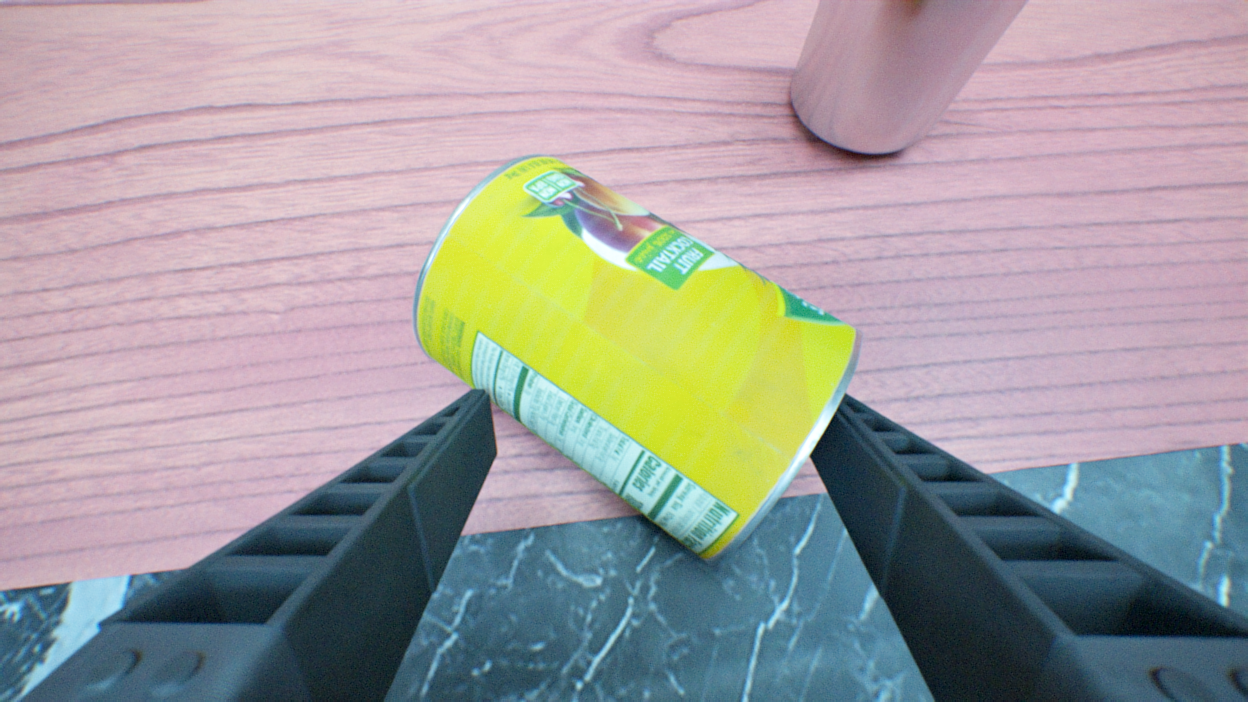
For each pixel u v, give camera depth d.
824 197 0.212
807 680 0.152
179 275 0.204
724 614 0.159
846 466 0.105
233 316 0.197
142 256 0.208
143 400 0.185
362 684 0.073
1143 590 0.061
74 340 0.195
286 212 0.215
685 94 0.235
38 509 0.172
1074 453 0.172
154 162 0.226
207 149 0.228
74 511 0.171
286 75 0.244
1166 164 0.215
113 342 0.194
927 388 0.181
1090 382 0.181
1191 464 0.172
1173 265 0.197
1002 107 0.228
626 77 0.240
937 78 0.175
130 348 0.193
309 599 0.062
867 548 0.096
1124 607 0.063
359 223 0.212
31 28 0.260
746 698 0.150
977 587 0.065
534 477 0.172
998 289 0.195
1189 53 0.238
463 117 0.232
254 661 0.054
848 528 0.105
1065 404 0.178
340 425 0.180
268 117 0.235
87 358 0.192
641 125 0.229
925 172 0.216
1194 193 0.210
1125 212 0.207
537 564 0.165
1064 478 0.172
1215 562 0.161
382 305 0.198
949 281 0.197
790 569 0.163
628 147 0.224
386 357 0.190
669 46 0.247
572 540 0.167
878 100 0.186
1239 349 0.184
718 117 0.229
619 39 0.249
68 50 0.254
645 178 0.218
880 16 0.162
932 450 0.092
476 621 0.159
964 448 0.173
